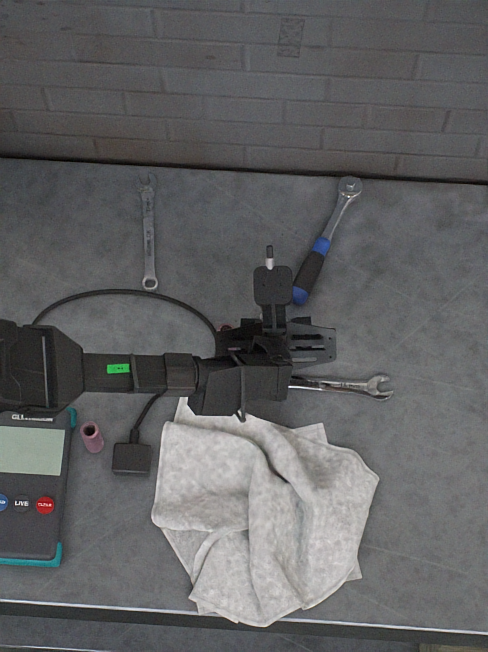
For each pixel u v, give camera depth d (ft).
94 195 6.974
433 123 6.521
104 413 6.647
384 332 6.750
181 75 6.273
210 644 8.541
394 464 6.561
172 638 8.554
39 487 6.459
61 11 5.866
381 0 5.641
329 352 6.382
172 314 6.788
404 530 6.470
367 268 6.846
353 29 5.845
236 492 6.509
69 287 6.834
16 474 6.478
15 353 5.612
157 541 6.467
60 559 6.397
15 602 6.399
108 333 6.763
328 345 6.372
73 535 6.480
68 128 6.798
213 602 6.287
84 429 6.401
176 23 5.891
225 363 5.994
